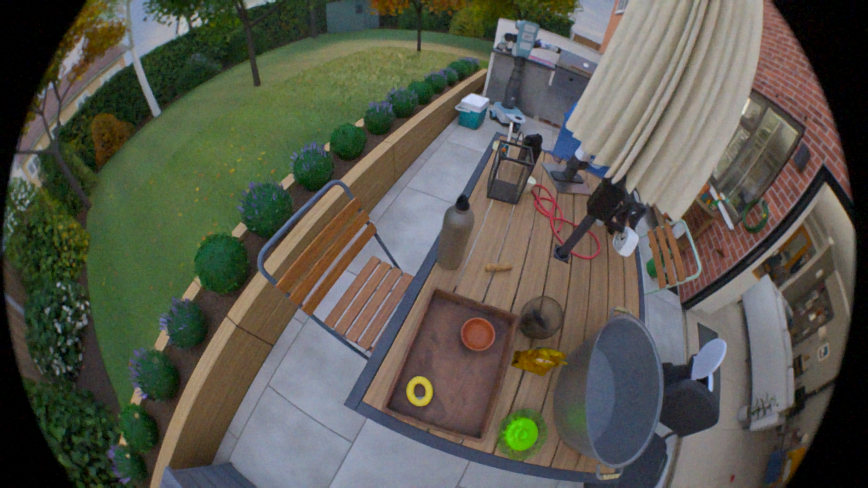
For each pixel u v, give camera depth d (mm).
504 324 673
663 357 1294
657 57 202
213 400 781
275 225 1123
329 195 1381
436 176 2144
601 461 310
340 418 1067
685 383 504
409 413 525
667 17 138
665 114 276
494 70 2796
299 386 1131
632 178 377
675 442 861
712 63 120
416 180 2094
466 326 644
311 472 862
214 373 787
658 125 305
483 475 936
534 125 3036
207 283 853
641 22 195
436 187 2061
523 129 2900
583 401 407
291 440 948
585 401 395
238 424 921
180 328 698
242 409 981
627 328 533
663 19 147
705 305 1486
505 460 466
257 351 1094
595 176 1180
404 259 1645
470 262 791
